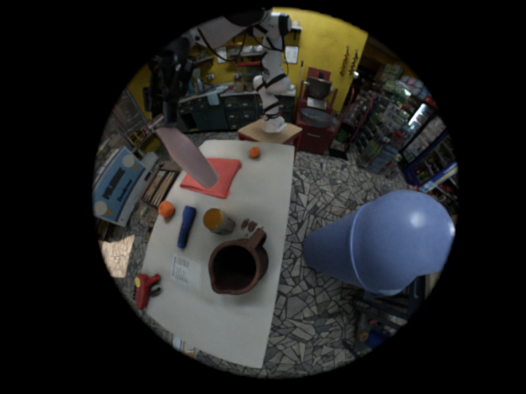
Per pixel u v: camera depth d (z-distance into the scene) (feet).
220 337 0.520
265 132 2.384
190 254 0.977
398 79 4.034
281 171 1.626
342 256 1.285
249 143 1.948
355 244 1.082
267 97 1.726
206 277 0.878
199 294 0.761
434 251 0.272
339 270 1.349
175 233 1.070
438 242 0.267
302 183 4.559
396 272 0.492
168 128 0.353
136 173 3.252
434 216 0.367
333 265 1.510
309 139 4.782
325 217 3.853
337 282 2.680
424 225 0.414
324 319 2.030
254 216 1.274
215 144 1.942
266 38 0.707
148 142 4.831
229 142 1.966
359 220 1.206
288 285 2.700
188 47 0.185
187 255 0.964
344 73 3.273
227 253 0.794
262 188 1.467
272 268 0.998
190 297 0.718
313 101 4.196
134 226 2.895
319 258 2.045
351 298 2.320
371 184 4.809
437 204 0.398
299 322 2.035
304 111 4.558
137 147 3.737
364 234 0.984
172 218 1.162
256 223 1.232
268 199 1.391
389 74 4.343
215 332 0.546
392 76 4.126
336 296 2.429
